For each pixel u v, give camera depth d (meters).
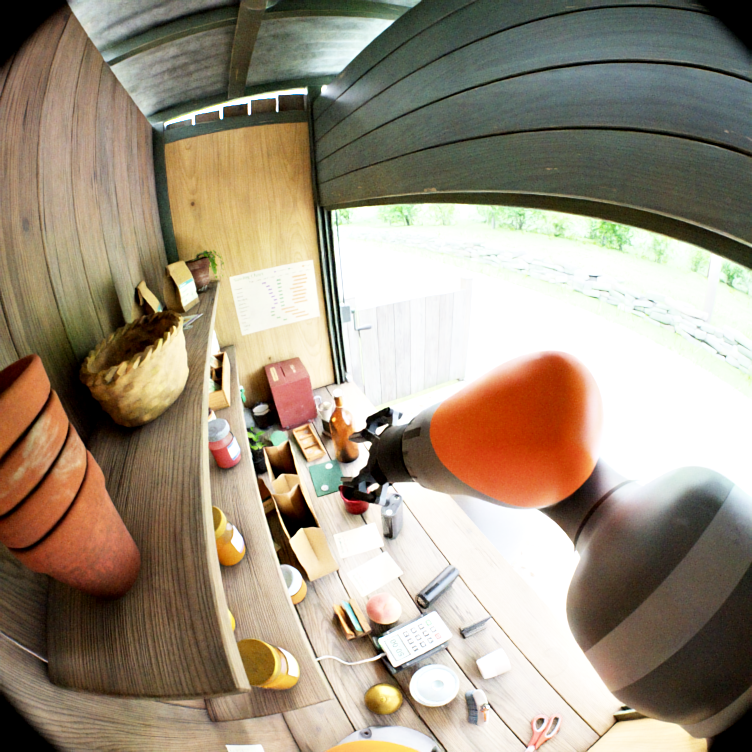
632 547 0.096
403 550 0.787
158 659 0.099
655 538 0.087
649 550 0.086
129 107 0.392
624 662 0.064
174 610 0.134
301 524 0.789
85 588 0.101
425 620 0.557
